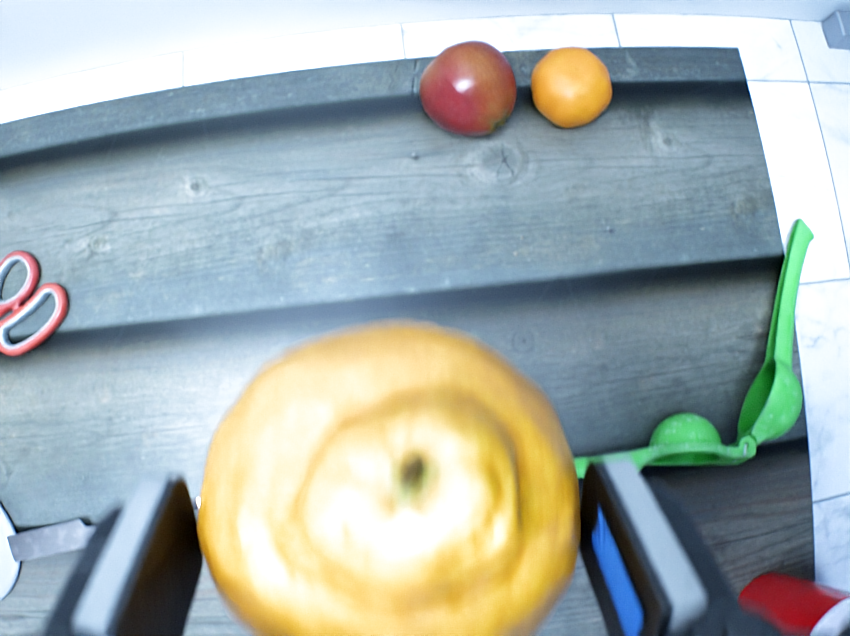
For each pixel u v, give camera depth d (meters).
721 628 0.071
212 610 0.439
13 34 0.400
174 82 0.478
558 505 0.095
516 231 0.473
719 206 0.480
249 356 0.458
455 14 0.481
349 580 0.077
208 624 0.438
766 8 0.483
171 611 0.094
